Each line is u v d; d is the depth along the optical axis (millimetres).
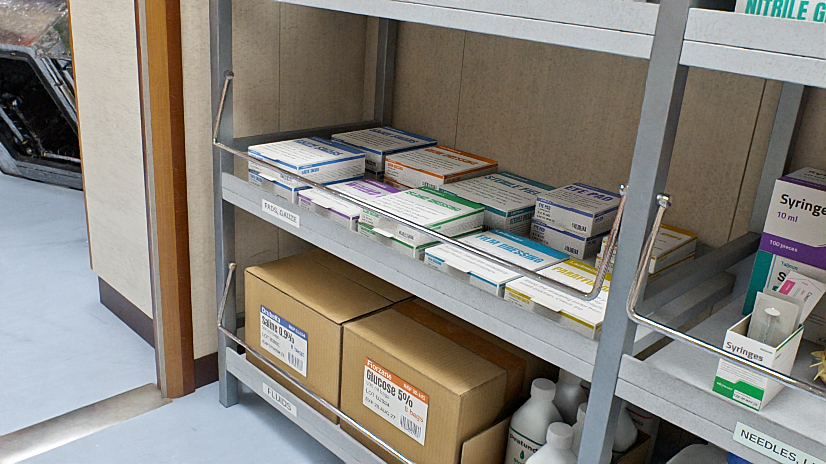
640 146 754
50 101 2912
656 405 805
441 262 1064
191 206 1479
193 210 1485
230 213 1419
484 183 1326
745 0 692
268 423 1522
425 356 1173
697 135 1166
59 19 2259
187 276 1505
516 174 1444
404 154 1414
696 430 776
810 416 784
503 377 1146
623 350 824
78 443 1414
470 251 925
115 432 1455
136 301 1784
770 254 971
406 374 1156
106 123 1698
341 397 1303
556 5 793
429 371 1130
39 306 1922
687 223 1209
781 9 670
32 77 2806
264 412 1557
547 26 806
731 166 1137
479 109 1477
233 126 1493
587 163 1323
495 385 1136
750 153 1113
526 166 1422
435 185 1320
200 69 1402
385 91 1615
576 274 1028
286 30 1514
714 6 865
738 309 1032
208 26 1387
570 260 1076
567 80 1317
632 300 778
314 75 1600
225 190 1380
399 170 1375
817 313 940
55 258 2214
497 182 1339
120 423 1483
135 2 1320
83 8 1663
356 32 1647
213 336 1617
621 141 1265
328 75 1628
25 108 2802
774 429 714
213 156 1383
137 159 1615
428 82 1562
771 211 957
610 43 756
